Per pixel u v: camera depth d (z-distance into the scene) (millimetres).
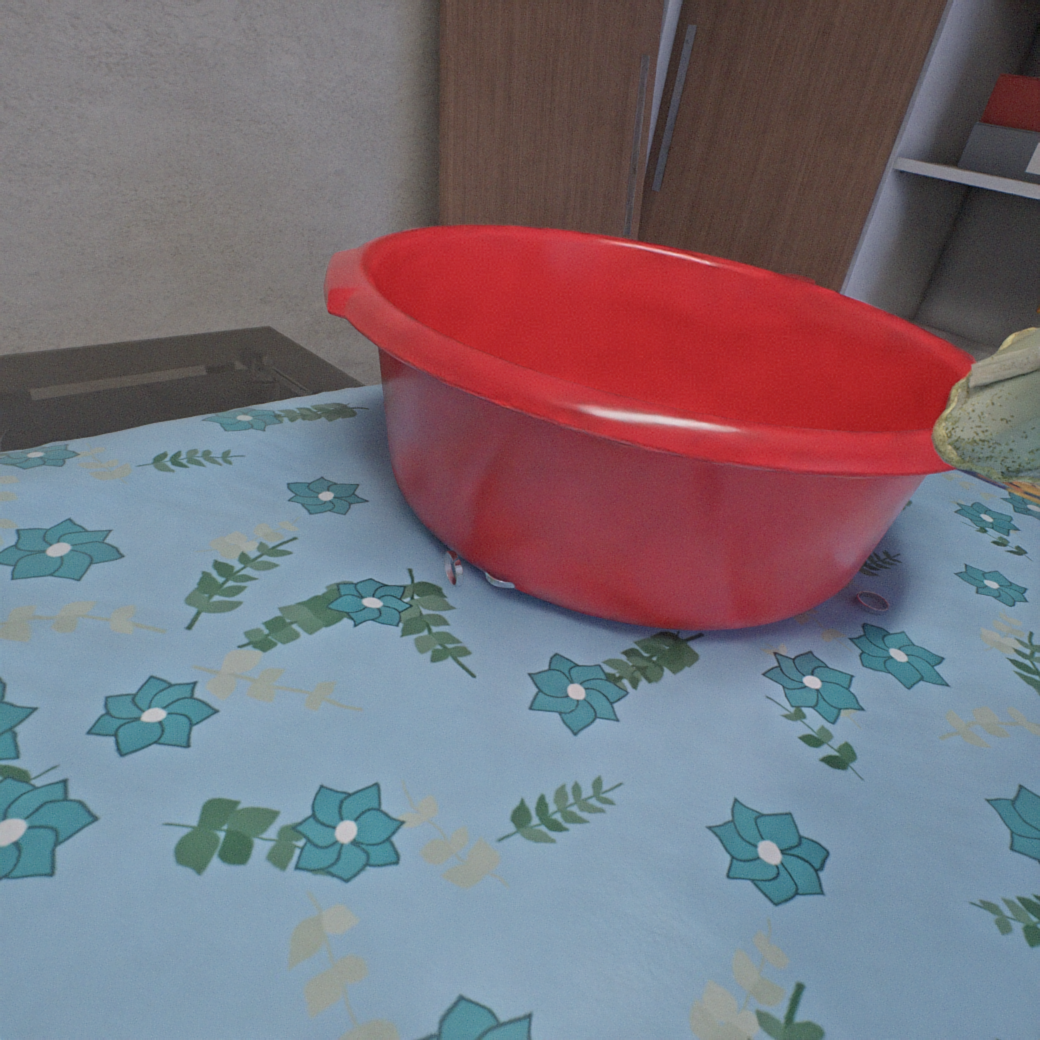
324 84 1056
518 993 232
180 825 261
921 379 475
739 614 379
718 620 379
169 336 1070
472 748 311
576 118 1237
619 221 1408
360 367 1341
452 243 529
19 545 374
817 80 1296
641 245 601
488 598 401
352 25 1044
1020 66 1509
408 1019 221
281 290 1160
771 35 1327
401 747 306
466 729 319
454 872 263
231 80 968
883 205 1350
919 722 371
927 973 258
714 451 285
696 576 355
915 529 556
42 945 222
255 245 1096
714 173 1476
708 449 285
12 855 243
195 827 261
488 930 247
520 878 265
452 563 423
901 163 1290
